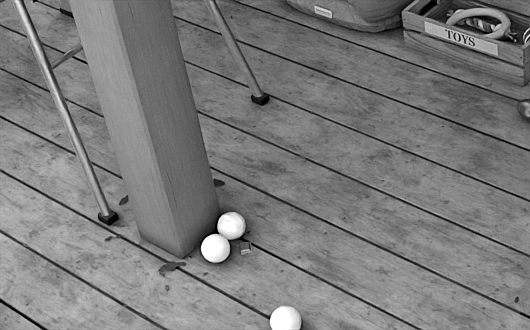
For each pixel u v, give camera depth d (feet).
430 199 8.912
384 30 10.705
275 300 8.356
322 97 10.086
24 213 9.508
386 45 10.522
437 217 8.753
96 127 10.247
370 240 8.679
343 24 10.787
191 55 10.874
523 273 8.201
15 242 9.257
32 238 9.261
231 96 10.294
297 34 10.869
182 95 8.186
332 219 8.908
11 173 9.929
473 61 9.999
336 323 8.105
